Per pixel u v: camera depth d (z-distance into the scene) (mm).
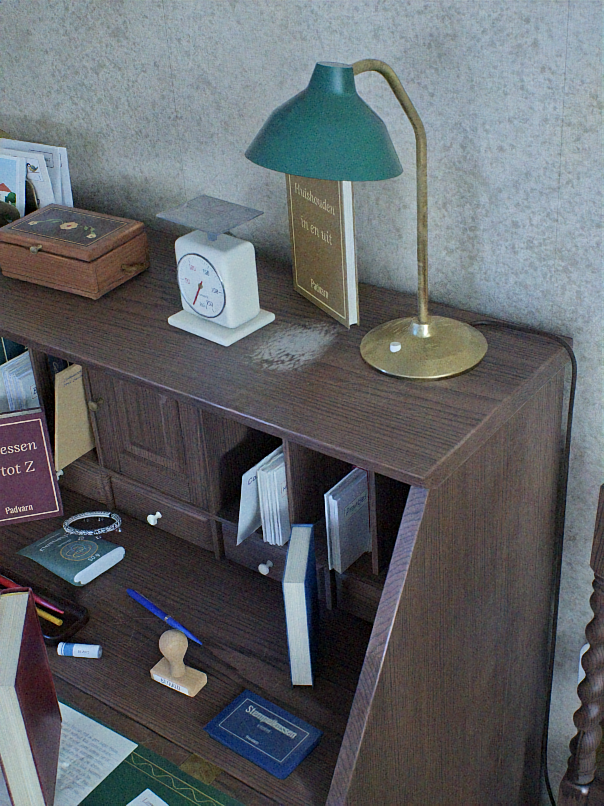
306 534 1275
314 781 1170
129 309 1368
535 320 1295
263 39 1347
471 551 1197
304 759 1192
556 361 1224
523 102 1184
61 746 1229
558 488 1384
